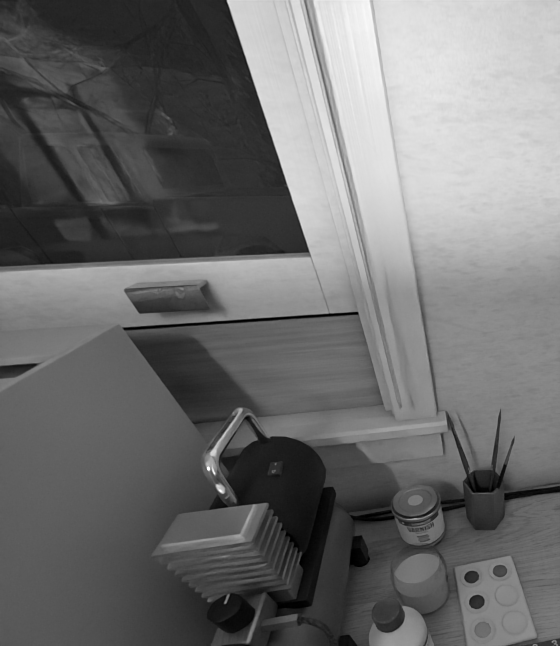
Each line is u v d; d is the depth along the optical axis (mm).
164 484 367
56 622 255
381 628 309
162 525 357
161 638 338
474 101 311
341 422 498
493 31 287
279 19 273
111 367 325
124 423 331
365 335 443
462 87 304
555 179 359
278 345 450
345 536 458
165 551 269
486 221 372
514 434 574
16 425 247
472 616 455
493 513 541
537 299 436
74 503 278
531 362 492
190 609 378
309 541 399
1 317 376
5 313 375
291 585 328
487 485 572
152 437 360
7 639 227
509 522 582
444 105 310
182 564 282
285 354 459
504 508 605
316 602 370
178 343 428
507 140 333
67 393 284
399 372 451
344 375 492
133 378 347
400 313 404
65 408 281
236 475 348
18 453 246
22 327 385
